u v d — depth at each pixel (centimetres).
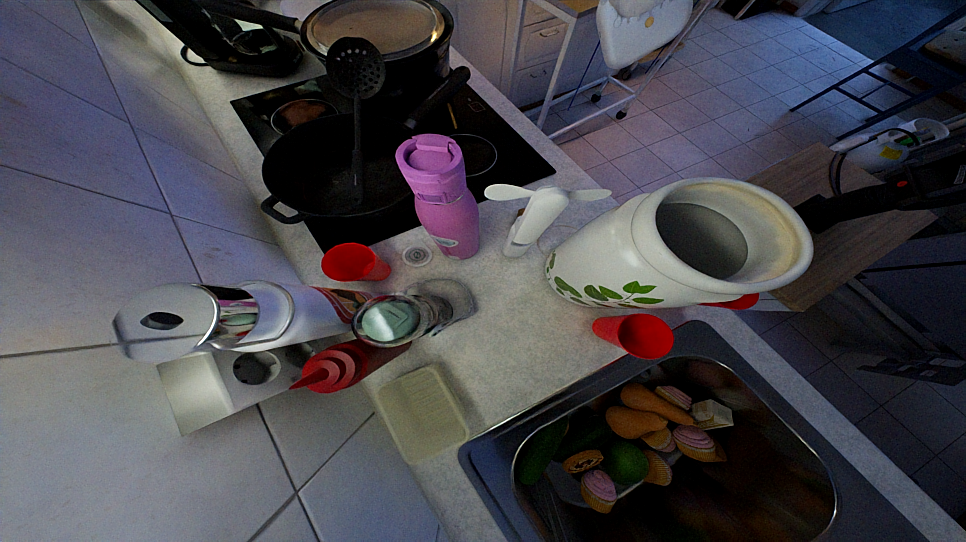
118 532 11.6
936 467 108.3
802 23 202.6
